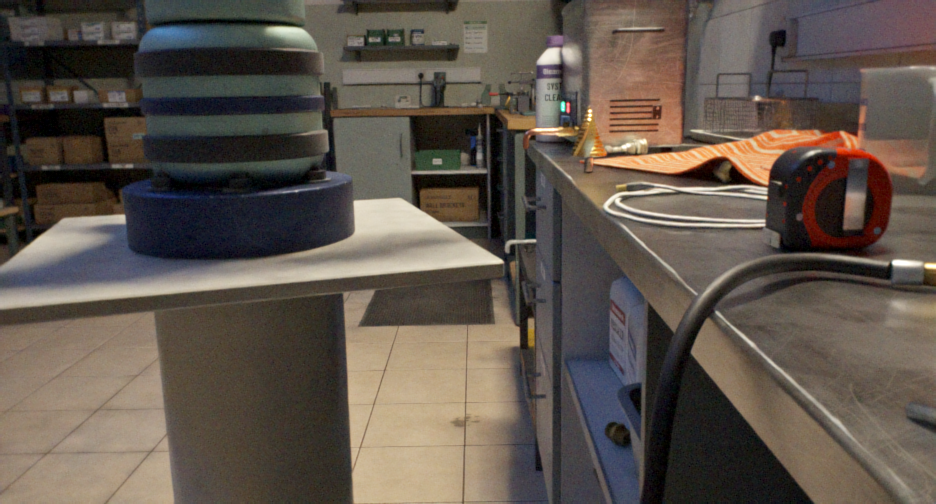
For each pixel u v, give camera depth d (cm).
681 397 76.3
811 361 34.4
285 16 55.8
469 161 553.4
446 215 516.3
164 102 53.8
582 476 155.8
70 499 192.7
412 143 516.4
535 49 539.8
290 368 58.0
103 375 277.1
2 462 213.0
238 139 53.7
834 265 48.1
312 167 58.9
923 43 120.4
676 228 66.5
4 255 489.5
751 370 35.5
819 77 164.2
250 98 53.7
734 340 37.8
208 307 55.5
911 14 123.6
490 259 51.8
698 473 78.0
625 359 133.4
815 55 159.0
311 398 59.6
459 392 254.4
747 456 77.6
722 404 76.4
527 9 534.2
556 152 146.1
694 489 78.4
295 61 55.4
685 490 78.4
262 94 54.3
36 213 513.7
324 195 56.6
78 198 513.6
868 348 35.9
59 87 497.0
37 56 540.0
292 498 59.9
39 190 511.9
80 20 536.6
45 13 535.6
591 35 134.9
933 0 117.7
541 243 170.9
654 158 120.6
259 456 58.2
